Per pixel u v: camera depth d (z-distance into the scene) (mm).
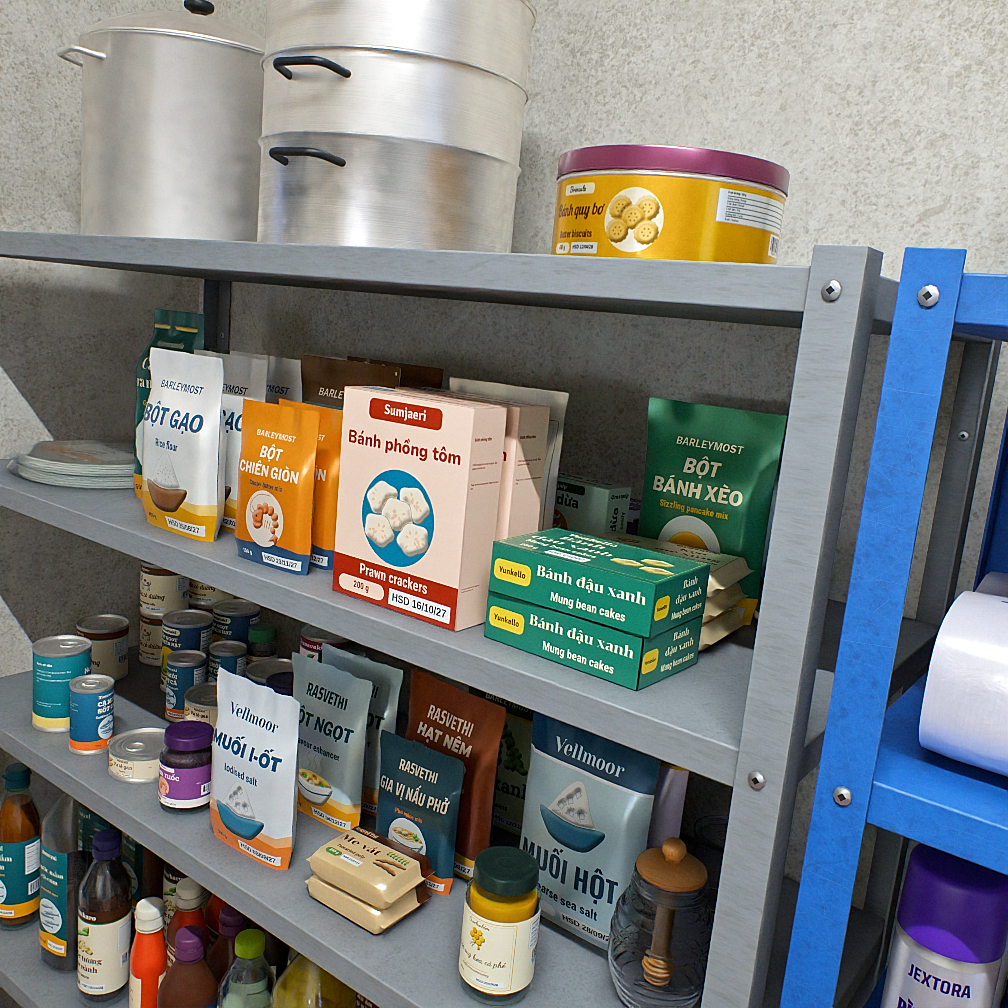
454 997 844
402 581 832
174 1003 1133
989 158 903
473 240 949
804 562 583
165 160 1129
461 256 726
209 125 1133
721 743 633
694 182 702
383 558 844
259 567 940
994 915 589
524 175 1221
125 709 1353
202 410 995
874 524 556
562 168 768
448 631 803
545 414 844
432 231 920
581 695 696
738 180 709
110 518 1079
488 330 1278
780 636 597
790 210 1021
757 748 613
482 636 799
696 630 768
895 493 548
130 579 1641
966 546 947
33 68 1362
